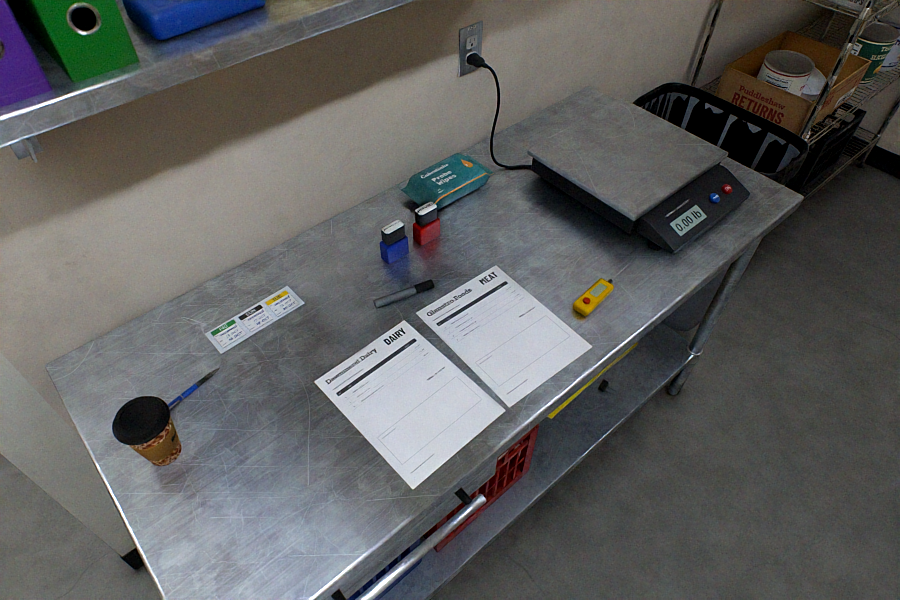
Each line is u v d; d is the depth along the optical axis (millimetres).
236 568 895
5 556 1759
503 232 1376
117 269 1138
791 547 1773
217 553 909
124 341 1172
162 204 1121
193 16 759
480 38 1404
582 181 1373
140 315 1234
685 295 1255
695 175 1390
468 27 1359
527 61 1571
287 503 960
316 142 1272
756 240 1389
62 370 1128
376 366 1132
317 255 1328
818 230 2676
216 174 1159
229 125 1117
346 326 1196
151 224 1130
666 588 1699
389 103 1343
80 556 1758
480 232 1376
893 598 1681
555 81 1702
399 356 1147
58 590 1697
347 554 908
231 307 1229
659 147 1460
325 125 1262
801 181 2485
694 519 1828
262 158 1207
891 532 1801
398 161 1470
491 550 1768
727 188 1401
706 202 1376
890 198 2820
